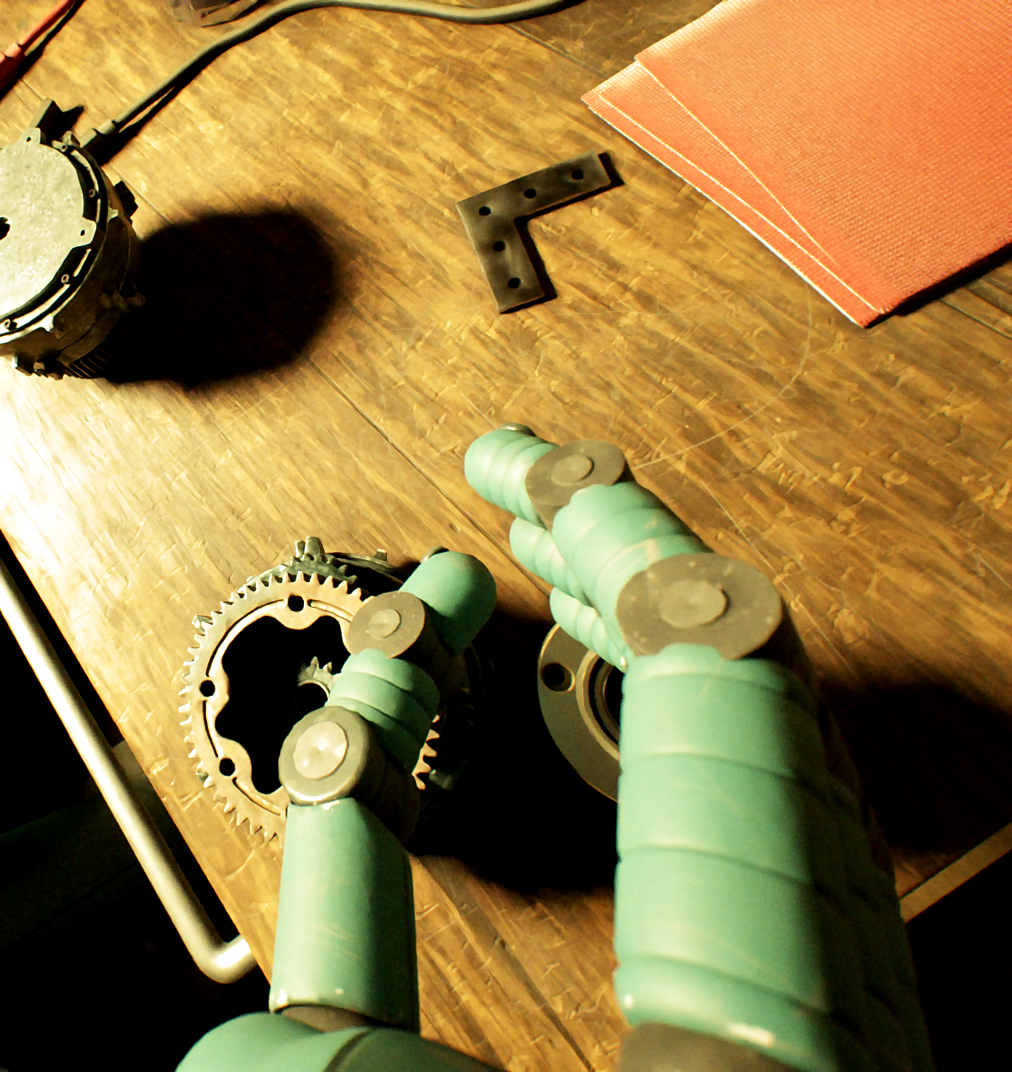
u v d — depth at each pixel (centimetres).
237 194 36.7
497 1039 23.2
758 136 26.7
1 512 37.2
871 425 23.6
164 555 32.8
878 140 25.0
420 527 28.5
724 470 24.9
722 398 25.5
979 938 30.0
